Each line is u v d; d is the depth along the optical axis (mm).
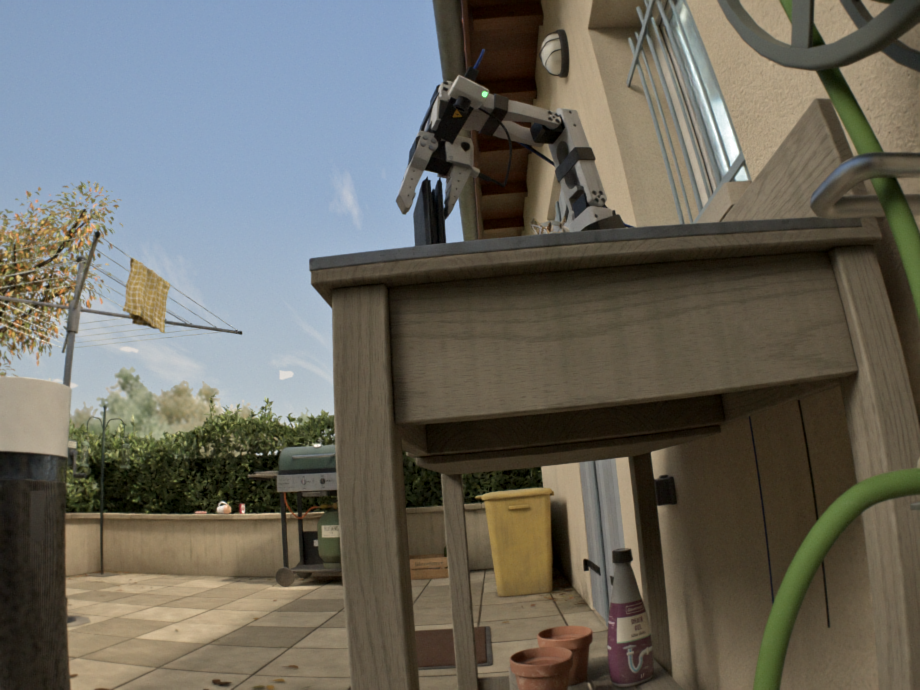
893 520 362
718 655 979
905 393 388
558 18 2025
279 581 3889
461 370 429
